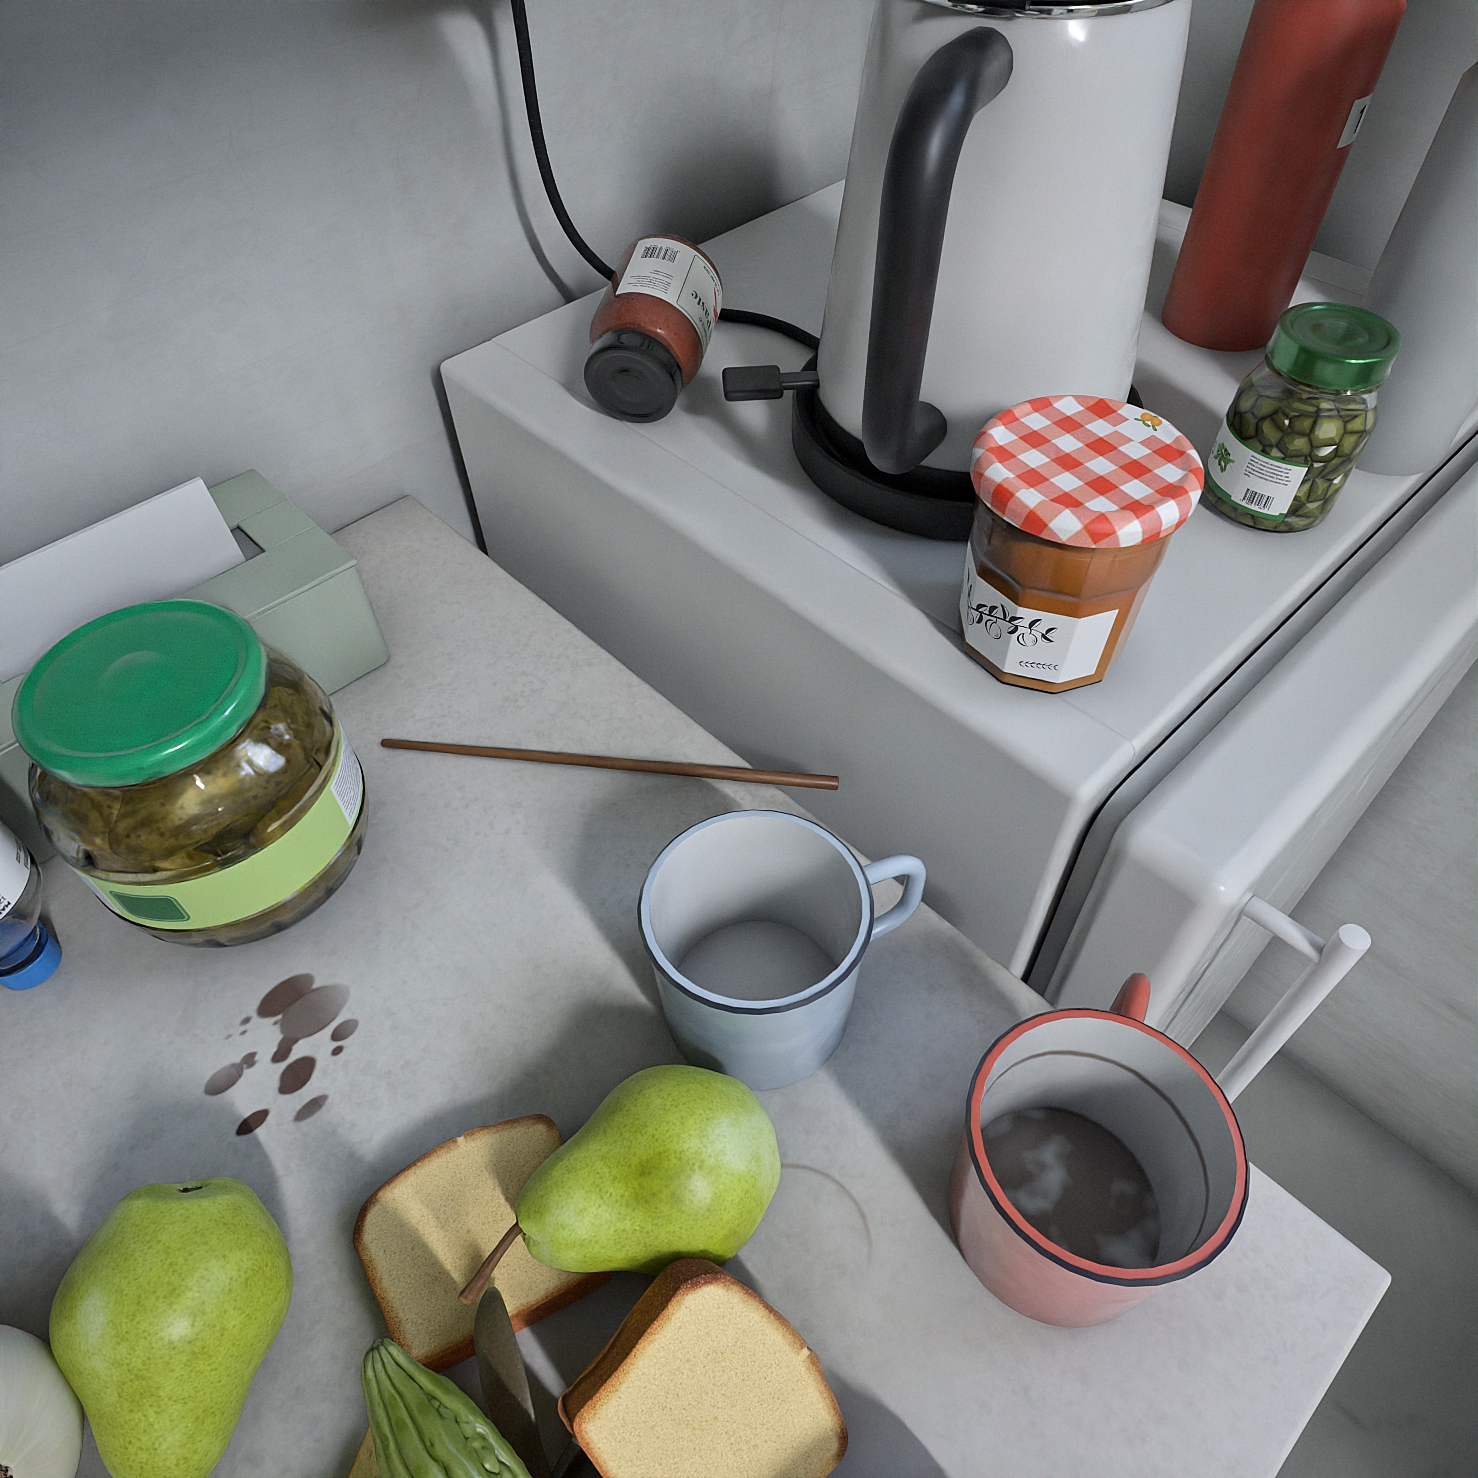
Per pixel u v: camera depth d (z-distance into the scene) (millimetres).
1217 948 474
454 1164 396
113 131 475
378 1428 281
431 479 702
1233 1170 333
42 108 453
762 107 724
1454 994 989
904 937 475
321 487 648
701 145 706
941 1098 428
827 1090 431
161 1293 323
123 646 420
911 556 505
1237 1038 1229
